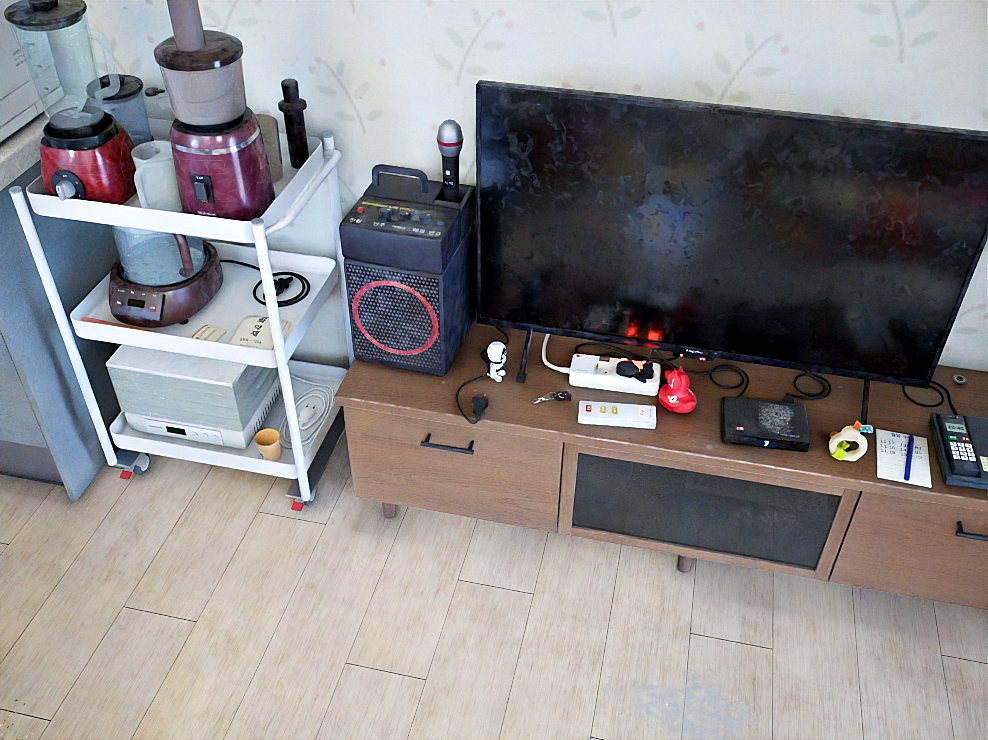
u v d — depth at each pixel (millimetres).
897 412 2007
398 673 2026
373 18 1921
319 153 2058
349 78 2016
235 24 1996
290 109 1965
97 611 2139
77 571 2224
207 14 1996
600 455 1982
